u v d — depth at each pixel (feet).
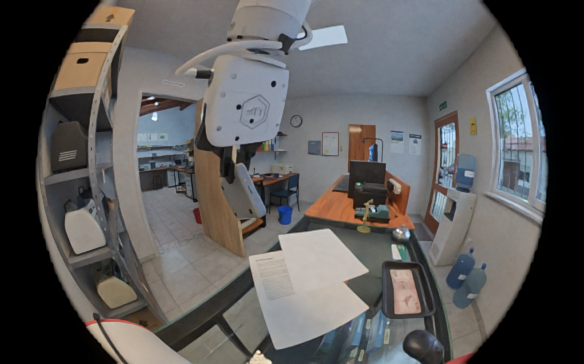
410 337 0.253
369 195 2.387
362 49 4.073
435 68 3.279
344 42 3.773
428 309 0.404
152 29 1.559
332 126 10.016
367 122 8.850
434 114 5.786
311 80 7.647
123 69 1.801
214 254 5.016
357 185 2.599
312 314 0.680
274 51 0.374
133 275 1.370
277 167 10.830
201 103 5.155
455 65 2.255
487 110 1.387
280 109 0.589
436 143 5.978
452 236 2.852
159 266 3.338
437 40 1.778
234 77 0.369
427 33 1.782
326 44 4.069
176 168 12.285
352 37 3.496
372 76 6.081
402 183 2.325
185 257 4.369
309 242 1.602
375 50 3.900
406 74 4.830
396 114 7.800
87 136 0.609
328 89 8.797
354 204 2.531
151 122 12.257
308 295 0.857
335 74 6.628
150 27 1.422
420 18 1.374
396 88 6.663
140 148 11.414
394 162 8.350
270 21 0.276
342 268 1.134
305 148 11.181
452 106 3.690
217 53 0.257
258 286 0.933
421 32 1.902
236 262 4.778
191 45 3.326
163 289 2.464
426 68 3.635
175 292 2.585
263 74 0.423
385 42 3.226
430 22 1.272
